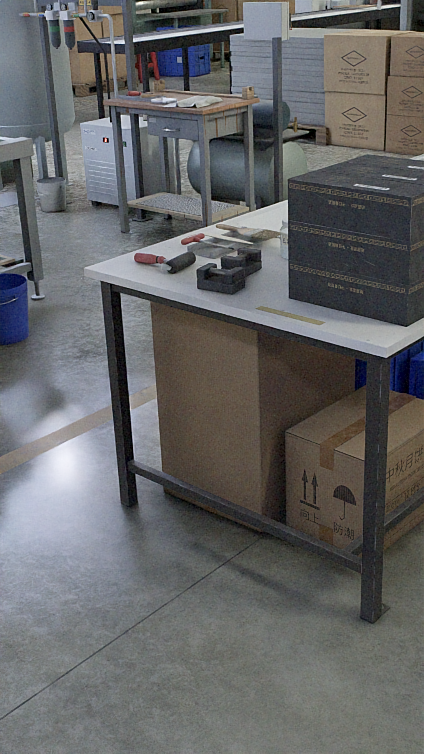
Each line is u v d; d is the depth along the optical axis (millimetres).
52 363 4096
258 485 2783
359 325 2215
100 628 2474
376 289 2214
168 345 2832
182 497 3028
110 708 2210
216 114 5283
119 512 2983
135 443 3397
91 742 2118
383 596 2544
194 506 2996
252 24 5475
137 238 5825
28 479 3196
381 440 2236
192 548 2786
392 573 2635
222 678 2285
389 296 2196
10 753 2099
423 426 2733
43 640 2440
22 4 6233
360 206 2169
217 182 6012
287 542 2793
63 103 6643
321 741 2091
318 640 2395
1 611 2556
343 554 2452
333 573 2646
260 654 2357
